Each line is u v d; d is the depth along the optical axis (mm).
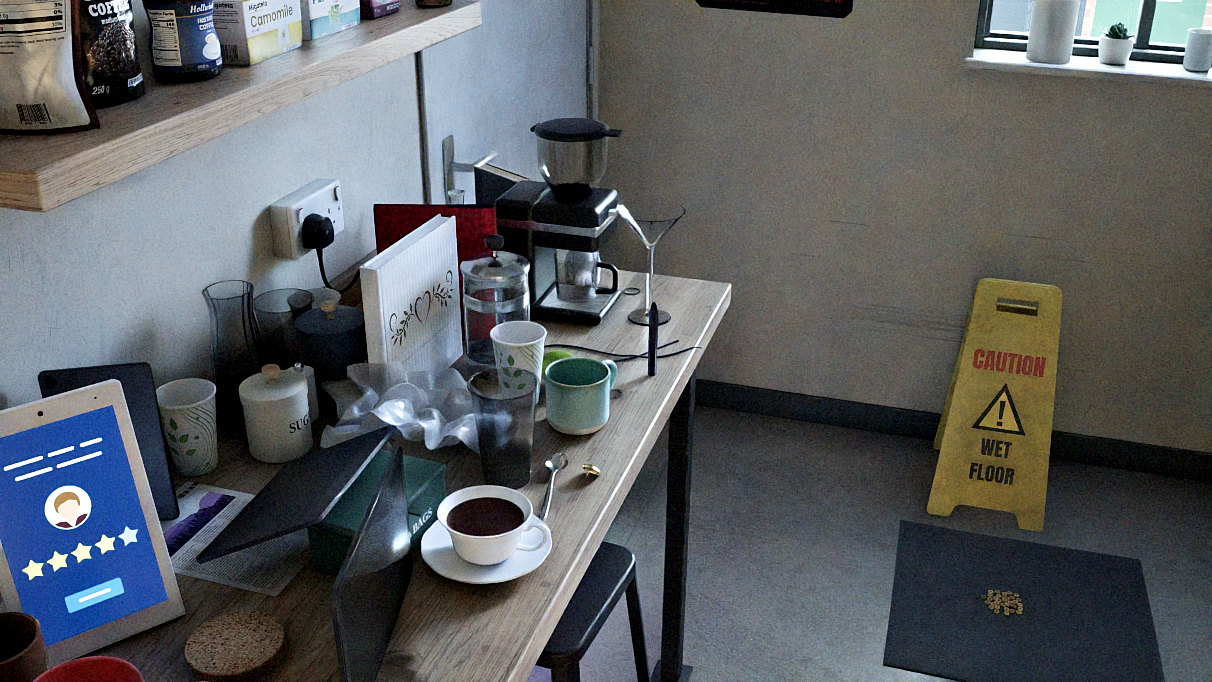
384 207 1716
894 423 3306
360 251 1970
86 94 1084
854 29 2891
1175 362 2993
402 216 1722
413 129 2101
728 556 2784
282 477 1401
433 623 1184
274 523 1229
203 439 1420
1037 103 2829
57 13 1037
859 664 2430
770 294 3270
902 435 3314
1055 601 2614
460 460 1481
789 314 3278
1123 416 3099
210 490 1410
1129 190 2847
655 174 3224
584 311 1865
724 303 1992
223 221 1575
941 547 2809
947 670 2403
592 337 1826
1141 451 3111
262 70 1343
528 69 2627
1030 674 2390
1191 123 2736
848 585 2680
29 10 1026
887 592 2656
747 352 3371
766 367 3372
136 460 1143
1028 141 2875
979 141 2912
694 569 2736
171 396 1443
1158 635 2508
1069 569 2725
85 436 1112
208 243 1548
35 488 1086
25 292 1236
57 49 1046
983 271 3052
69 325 1310
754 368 3386
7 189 989
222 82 1284
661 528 2892
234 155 1578
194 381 1450
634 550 2805
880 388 3288
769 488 3064
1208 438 3050
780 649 2474
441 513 1265
